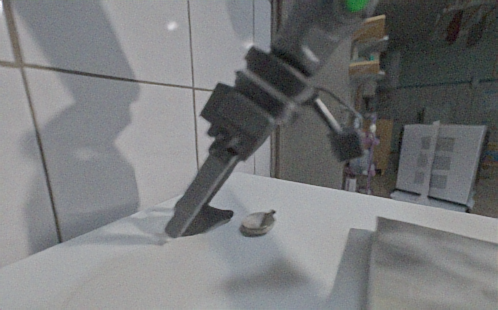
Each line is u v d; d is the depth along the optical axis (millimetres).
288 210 267
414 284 129
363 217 247
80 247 196
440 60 4350
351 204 282
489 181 2861
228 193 326
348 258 177
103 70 241
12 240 195
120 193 269
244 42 466
